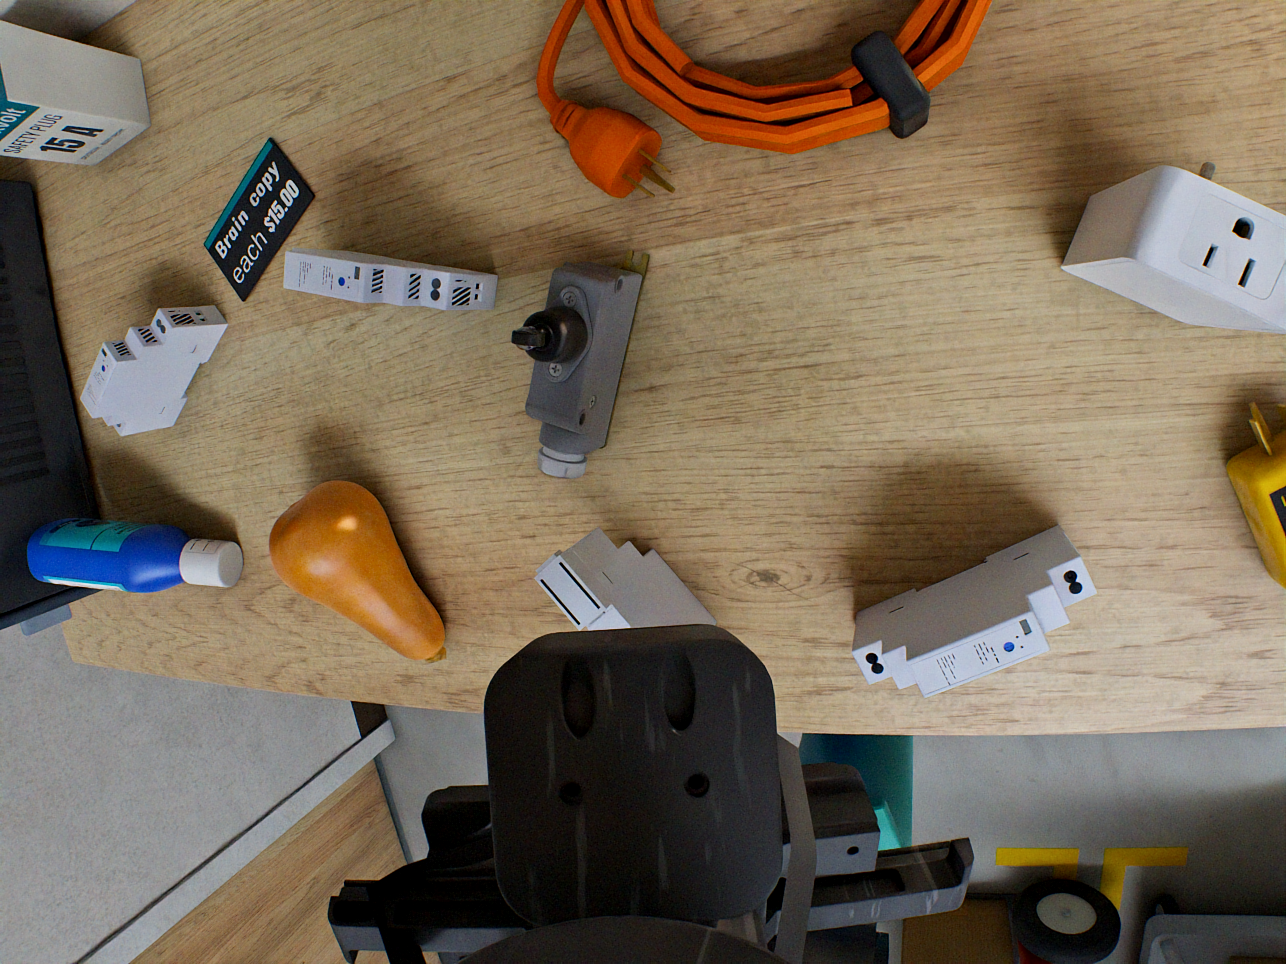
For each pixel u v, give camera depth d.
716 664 0.112
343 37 0.350
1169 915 1.059
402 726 1.706
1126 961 1.230
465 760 1.661
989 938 1.197
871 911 0.170
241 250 0.402
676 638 0.116
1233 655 0.277
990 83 0.261
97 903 0.986
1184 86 0.236
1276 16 0.219
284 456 0.430
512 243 0.346
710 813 0.109
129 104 0.394
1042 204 0.266
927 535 0.313
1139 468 0.276
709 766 0.110
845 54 0.277
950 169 0.275
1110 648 0.296
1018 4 0.250
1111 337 0.269
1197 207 0.181
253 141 0.385
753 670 0.112
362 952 1.623
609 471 0.357
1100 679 0.300
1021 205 0.269
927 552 0.315
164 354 0.396
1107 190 0.231
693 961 0.076
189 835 1.169
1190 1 0.228
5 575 0.434
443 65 0.336
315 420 0.414
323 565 0.357
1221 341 0.254
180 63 0.392
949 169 0.275
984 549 0.306
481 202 0.347
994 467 0.297
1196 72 0.234
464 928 0.166
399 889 0.178
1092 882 1.220
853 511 0.322
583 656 0.112
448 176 0.349
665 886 0.108
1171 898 1.134
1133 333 0.266
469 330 0.365
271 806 1.356
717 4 0.288
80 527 0.436
